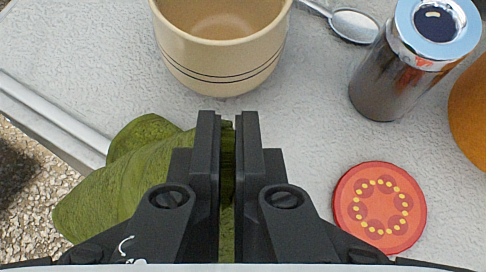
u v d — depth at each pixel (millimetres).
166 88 354
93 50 361
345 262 95
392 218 325
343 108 356
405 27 257
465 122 333
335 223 327
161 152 196
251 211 111
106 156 357
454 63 259
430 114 359
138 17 372
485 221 335
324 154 344
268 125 349
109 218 250
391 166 337
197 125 133
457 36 259
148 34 368
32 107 365
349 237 103
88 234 280
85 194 275
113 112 346
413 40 255
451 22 266
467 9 263
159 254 88
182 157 132
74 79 353
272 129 348
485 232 332
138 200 213
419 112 359
